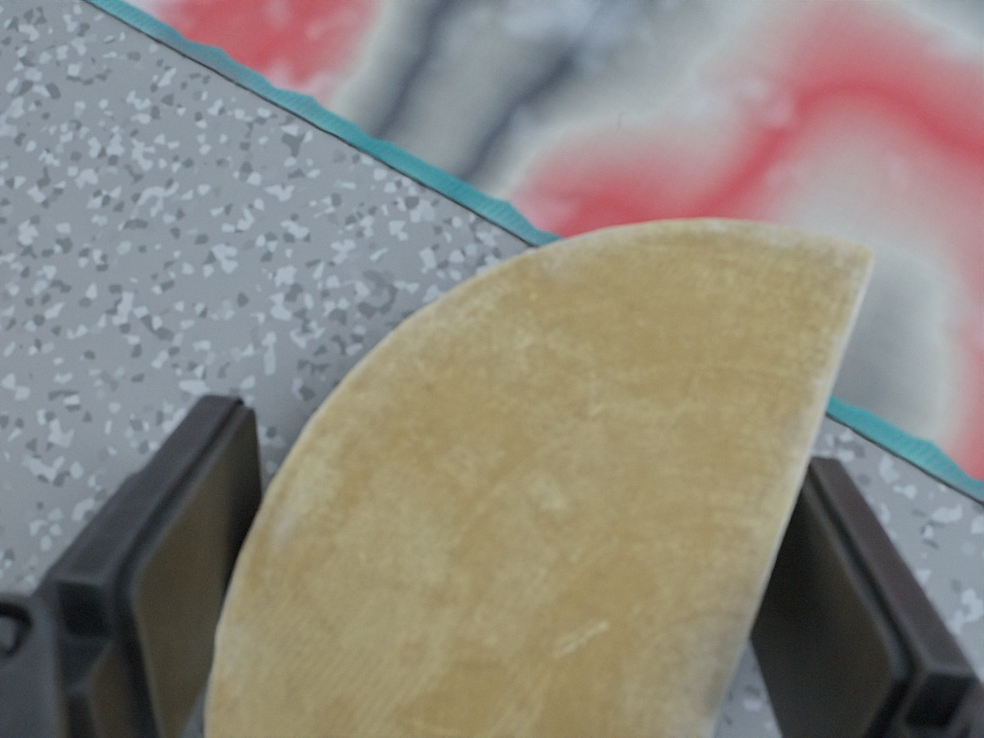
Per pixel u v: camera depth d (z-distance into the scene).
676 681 0.093
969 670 0.072
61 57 0.158
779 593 0.104
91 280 0.145
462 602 0.098
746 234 0.109
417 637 0.097
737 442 0.100
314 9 0.156
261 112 0.152
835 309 0.104
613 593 0.096
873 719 0.077
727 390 0.102
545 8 0.152
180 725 0.091
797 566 0.099
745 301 0.106
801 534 0.098
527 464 0.102
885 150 0.139
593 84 0.147
